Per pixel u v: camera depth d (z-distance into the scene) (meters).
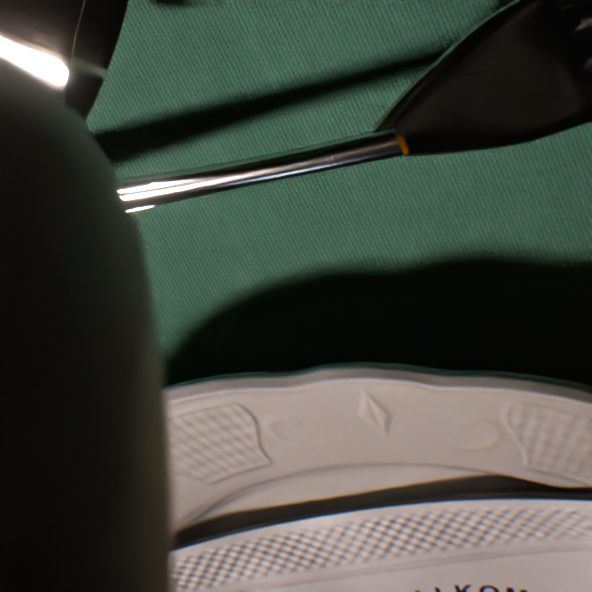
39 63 0.218
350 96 0.253
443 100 0.234
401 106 0.234
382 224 0.267
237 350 0.294
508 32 0.231
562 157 0.249
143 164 0.274
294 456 0.284
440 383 0.255
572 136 0.246
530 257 0.262
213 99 0.261
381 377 0.258
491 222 0.260
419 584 0.303
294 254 0.276
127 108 0.268
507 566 0.293
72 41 0.214
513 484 0.284
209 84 0.260
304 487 0.300
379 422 0.269
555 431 0.257
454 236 0.264
